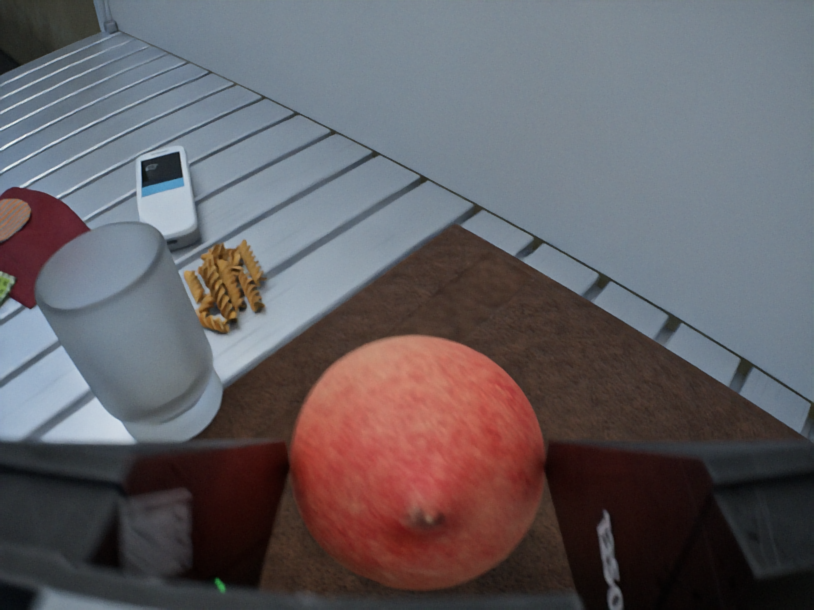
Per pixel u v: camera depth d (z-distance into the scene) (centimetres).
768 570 5.1
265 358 33.5
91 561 5.4
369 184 47.0
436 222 43.6
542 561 25.3
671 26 26.5
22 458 6.4
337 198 45.6
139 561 6.5
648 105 30.3
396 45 41.4
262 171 48.3
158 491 7.3
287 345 34.3
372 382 14.6
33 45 227.2
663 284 36.5
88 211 44.4
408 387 14.2
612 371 33.3
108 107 58.4
